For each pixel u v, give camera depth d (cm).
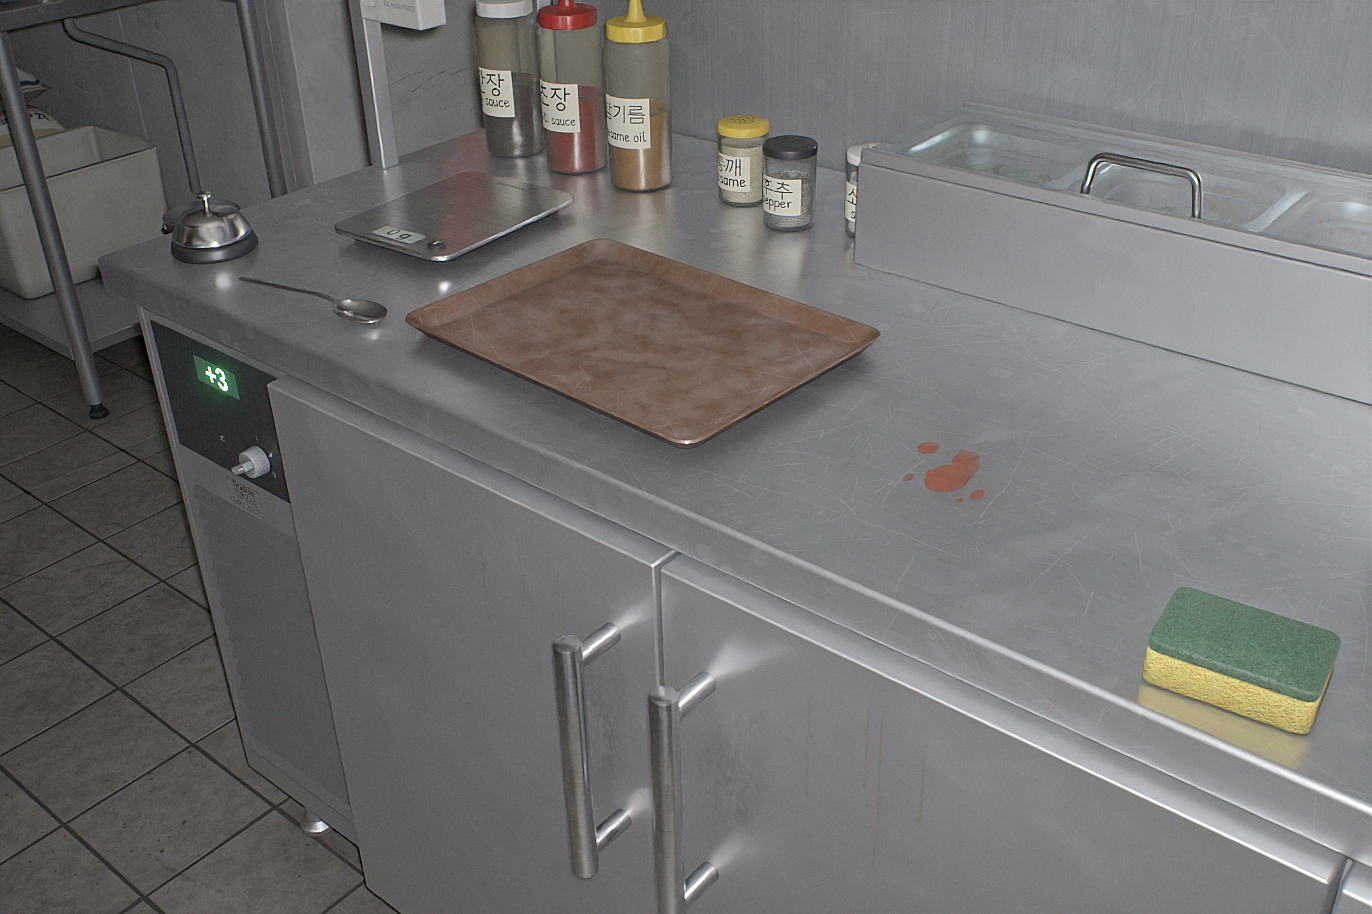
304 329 126.2
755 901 109.2
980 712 85.5
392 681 134.9
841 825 98.1
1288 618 80.3
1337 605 86.4
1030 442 105.0
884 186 130.2
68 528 254.2
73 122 371.4
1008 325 123.2
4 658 221.0
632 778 113.6
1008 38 142.0
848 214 141.7
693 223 147.2
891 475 101.3
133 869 181.5
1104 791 80.7
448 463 113.6
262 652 163.6
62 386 304.8
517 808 128.8
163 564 243.2
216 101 320.7
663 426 107.9
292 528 145.6
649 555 101.3
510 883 136.1
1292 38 124.2
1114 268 118.2
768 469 102.5
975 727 85.5
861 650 91.1
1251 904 77.0
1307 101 125.5
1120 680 80.7
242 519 151.9
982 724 85.0
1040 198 120.1
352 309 128.8
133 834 186.9
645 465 103.5
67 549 248.2
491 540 112.9
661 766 99.2
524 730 122.0
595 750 115.6
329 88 303.1
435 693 130.1
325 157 308.0
